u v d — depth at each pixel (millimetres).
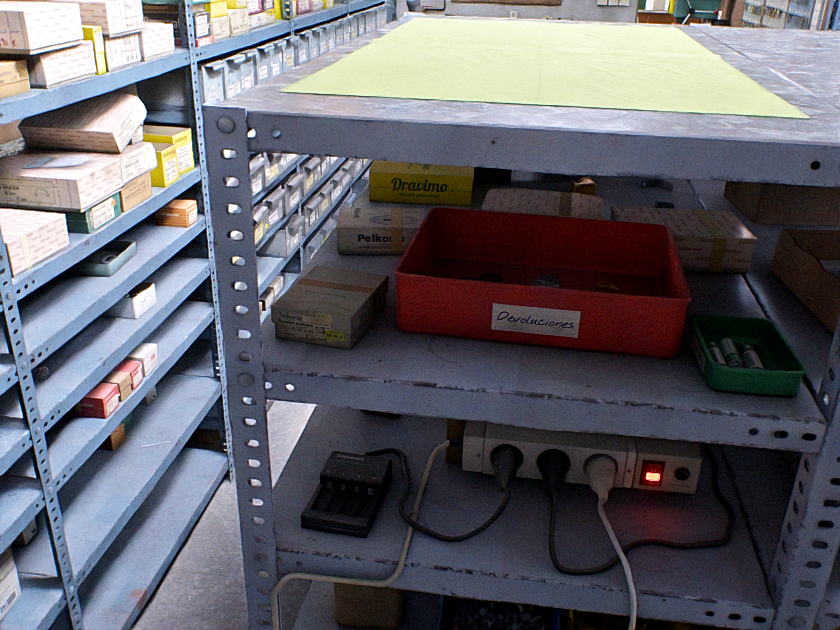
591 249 1037
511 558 879
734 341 865
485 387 767
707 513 958
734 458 1064
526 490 990
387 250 1079
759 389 759
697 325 865
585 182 1352
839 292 884
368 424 1115
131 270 2000
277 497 964
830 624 822
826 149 630
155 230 2275
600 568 859
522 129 657
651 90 835
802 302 972
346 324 816
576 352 838
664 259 991
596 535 917
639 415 752
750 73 977
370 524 914
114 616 2119
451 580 868
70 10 1621
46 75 1581
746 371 751
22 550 1907
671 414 747
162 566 2304
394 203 1300
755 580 858
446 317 849
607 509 960
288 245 3215
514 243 1052
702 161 647
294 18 3167
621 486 967
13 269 1542
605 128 655
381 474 961
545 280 1005
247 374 790
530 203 1151
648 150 650
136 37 1920
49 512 1703
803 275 972
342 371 788
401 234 1070
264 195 3103
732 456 1068
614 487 1000
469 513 947
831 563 788
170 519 2478
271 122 684
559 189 1401
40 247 1616
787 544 806
